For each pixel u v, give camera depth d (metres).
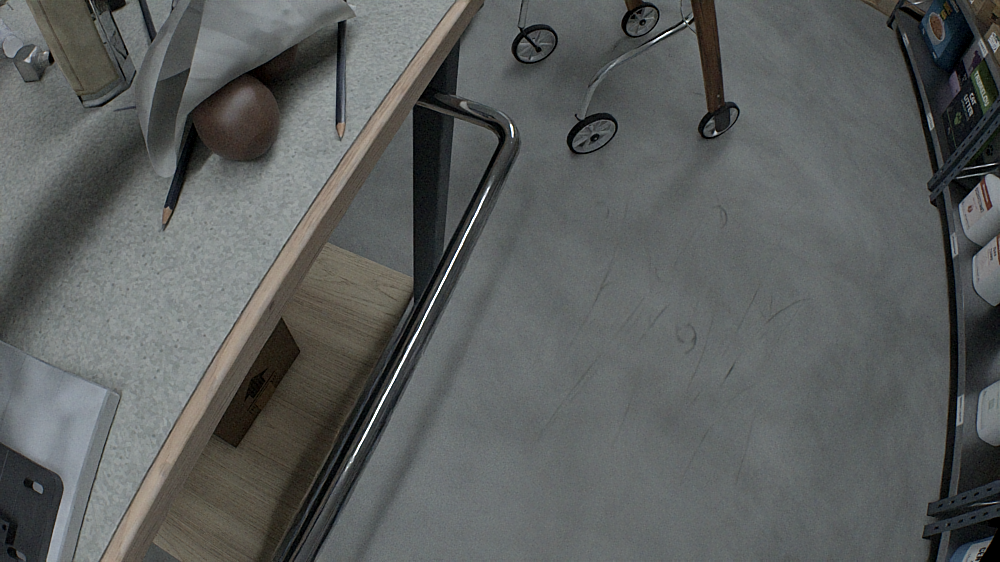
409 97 0.458
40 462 0.264
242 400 0.872
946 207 1.395
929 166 1.611
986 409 0.929
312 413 0.968
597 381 1.222
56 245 0.364
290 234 0.374
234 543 0.831
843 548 0.943
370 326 1.061
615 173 1.533
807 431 1.125
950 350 1.204
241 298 0.348
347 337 1.048
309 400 0.981
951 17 1.640
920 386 1.154
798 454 1.095
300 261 0.373
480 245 1.408
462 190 1.494
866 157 1.612
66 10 0.351
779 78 1.796
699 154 1.581
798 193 1.514
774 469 1.082
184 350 0.327
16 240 0.365
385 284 1.108
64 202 0.385
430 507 1.074
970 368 1.047
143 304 0.343
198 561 0.806
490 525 1.052
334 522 0.359
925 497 0.970
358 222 1.438
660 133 1.619
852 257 1.392
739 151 1.594
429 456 1.133
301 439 0.941
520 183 1.509
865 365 1.207
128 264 0.358
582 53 1.797
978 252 1.215
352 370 1.014
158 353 0.325
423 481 1.104
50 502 0.244
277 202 0.387
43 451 0.268
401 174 1.519
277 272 0.358
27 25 0.514
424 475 1.111
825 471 1.063
